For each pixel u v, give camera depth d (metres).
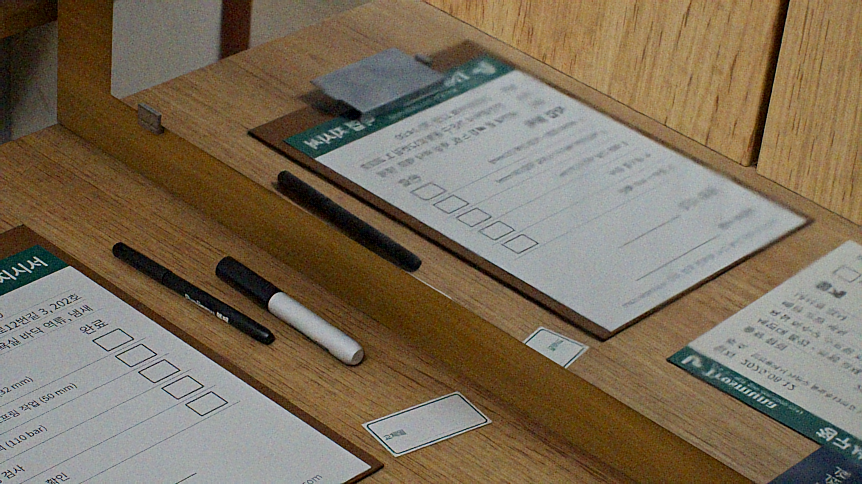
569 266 1.351
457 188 1.393
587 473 1.384
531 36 0.863
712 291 1.282
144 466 1.343
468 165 1.380
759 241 1.247
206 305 1.479
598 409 1.382
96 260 1.520
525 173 1.350
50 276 1.493
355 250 1.483
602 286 1.338
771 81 0.800
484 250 1.396
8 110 1.732
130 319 1.462
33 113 1.715
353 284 1.496
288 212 1.516
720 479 1.333
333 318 1.491
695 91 0.818
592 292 1.346
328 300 1.507
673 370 1.323
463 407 1.425
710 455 1.326
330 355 1.458
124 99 1.588
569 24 0.848
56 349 1.429
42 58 1.684
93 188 1.591
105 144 1.628
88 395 1.394
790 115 0.793
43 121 1.710
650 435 1.359
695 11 0.806
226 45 1.495
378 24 1.391
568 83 1.302
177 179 1.586
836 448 1.260
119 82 1.586
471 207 1.390
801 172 0.799
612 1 0.830
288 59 1.458
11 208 1.561
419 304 1.459
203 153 1.556
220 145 1.534
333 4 1.412
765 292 1.256
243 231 1.556
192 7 1.505
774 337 1.263
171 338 1.450
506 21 0.869
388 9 1.381
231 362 1.441
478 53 1.342
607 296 1.338
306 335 1.463
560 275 1.359
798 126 0.793
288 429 1.385
